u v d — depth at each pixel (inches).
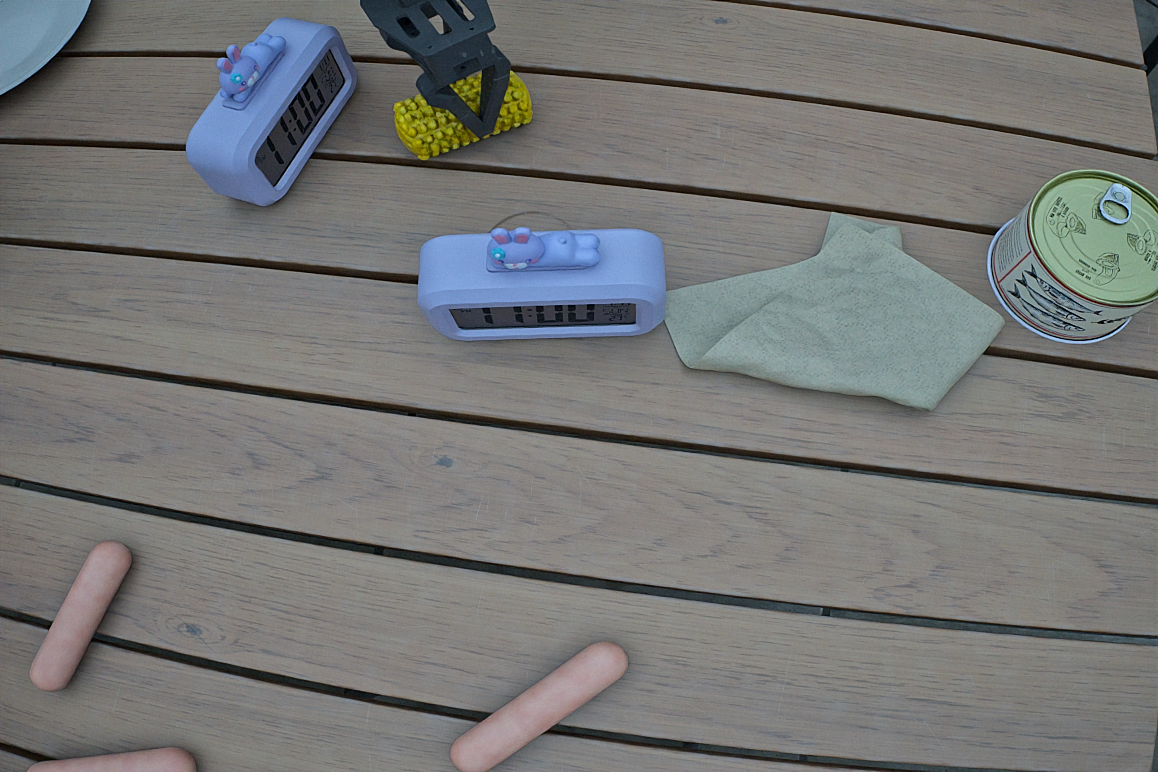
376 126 24.35
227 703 19.75
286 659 20.06
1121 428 21.22
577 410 21.72
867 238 22.22
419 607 20.39
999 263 22.04
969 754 19.00
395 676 19.91
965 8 25.28
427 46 18.42
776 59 24.72
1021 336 22.02
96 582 19.70
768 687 19.65
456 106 20.96
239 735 19.51
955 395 21.59
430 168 23.89
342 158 24.45
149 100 25.00
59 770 18.33
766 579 20.39
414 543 20.84
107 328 22.73
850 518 20.76
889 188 23.36
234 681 19.91
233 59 19.98
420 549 20.81
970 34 25.22
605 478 21.20
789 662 19.81
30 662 20.05
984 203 23.18
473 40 18.37
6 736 19.46
